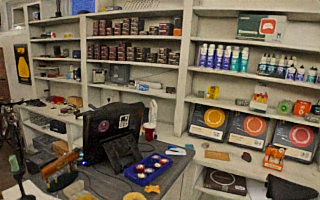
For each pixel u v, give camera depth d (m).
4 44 3.124
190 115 2.003
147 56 1.745
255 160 1.475
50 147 2.642
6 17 2.998
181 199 1.529
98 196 0.905
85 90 2.199
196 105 1.859
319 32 1.300
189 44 1.531
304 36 1.353
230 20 1.562
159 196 0.949
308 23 1.315
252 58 1.579
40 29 2.583
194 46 1.725
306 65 1.406
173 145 1.503
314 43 1.336
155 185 1.026
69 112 2.235
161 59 1.693
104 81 2.170
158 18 1.838
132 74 2.167
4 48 3.159
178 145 1.653
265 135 1.595
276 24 1.224
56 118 2.108
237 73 1.430
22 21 2.611
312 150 1.417
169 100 2.059
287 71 1.280
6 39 3.050
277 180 0.917
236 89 1.720
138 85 1.894
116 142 1.160
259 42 1.294
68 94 2.769
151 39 1.824
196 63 1.814
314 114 1.421
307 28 1.328
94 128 1.014
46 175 0.851
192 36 1.625
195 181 1.610
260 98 1.395
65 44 2.511
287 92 1.530
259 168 1.363
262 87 1.553
